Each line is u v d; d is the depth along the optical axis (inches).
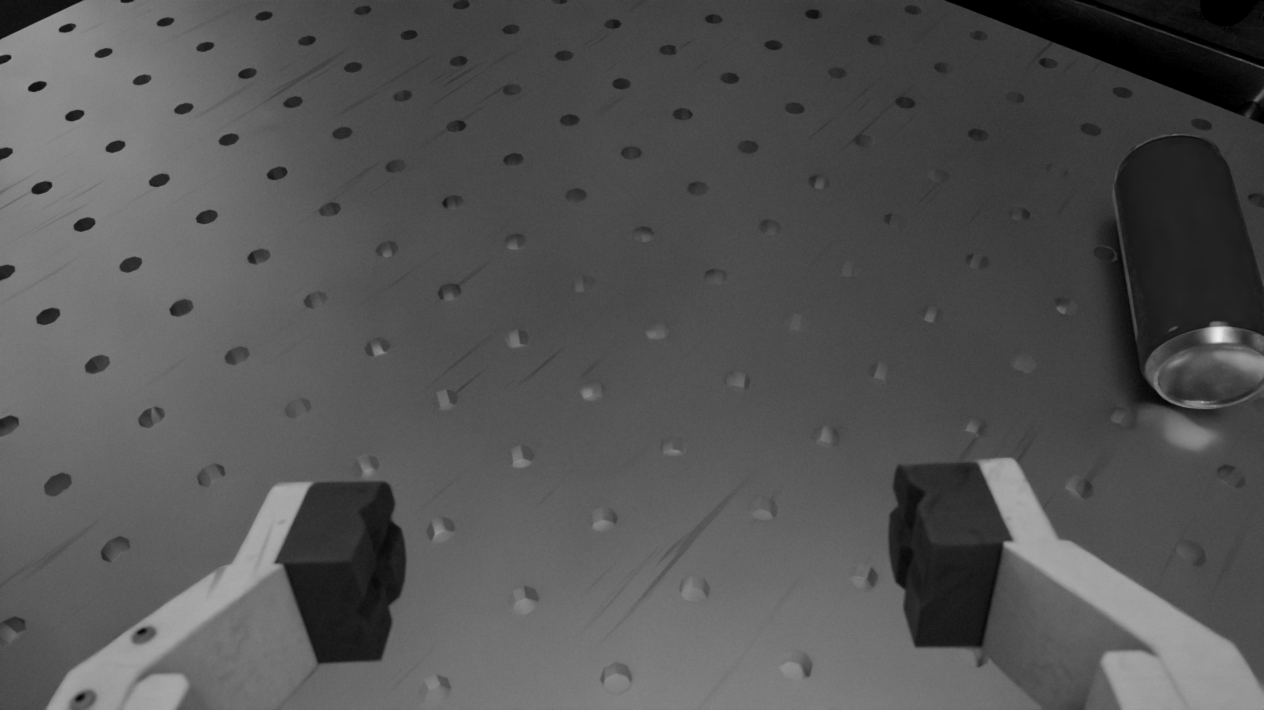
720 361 18.76
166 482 17.20
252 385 18.58
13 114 24.33
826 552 16.10
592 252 20.73
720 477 17.08
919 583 4.60
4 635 15.63
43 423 18.08
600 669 14.89
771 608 15.49
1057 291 19.78
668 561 16.05
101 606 15.68
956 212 21.35
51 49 26.20
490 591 15.76
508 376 18.61
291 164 22.81
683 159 22.66
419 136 23.39
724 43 25.71
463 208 21.70
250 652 4.34
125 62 25.70
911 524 4.73
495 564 16.07
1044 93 24.09
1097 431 17.55
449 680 14.82
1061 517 16.43
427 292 20.07
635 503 16.77
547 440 17.64
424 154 22.95
